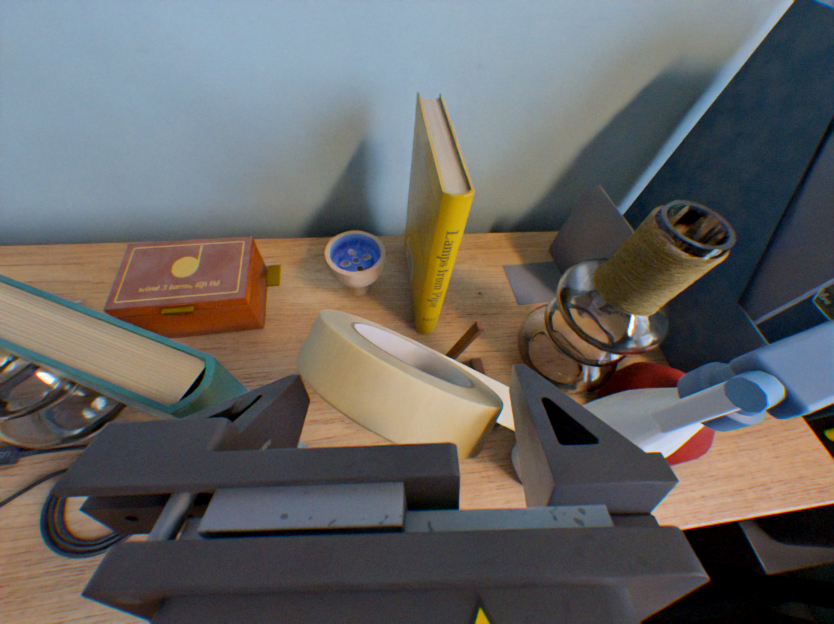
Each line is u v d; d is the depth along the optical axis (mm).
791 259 298
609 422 218
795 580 800
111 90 325
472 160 442
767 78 307
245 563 57
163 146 376
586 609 52
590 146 447
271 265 447
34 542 272
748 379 114
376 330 160
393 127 391
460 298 446
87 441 314
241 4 285
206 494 76
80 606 254
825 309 589
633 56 359
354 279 366
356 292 426
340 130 386
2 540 271
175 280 343
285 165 414
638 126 431
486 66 349
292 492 68
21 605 251
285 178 430
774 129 302
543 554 55
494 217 536
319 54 322
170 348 133
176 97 337
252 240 384
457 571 54
